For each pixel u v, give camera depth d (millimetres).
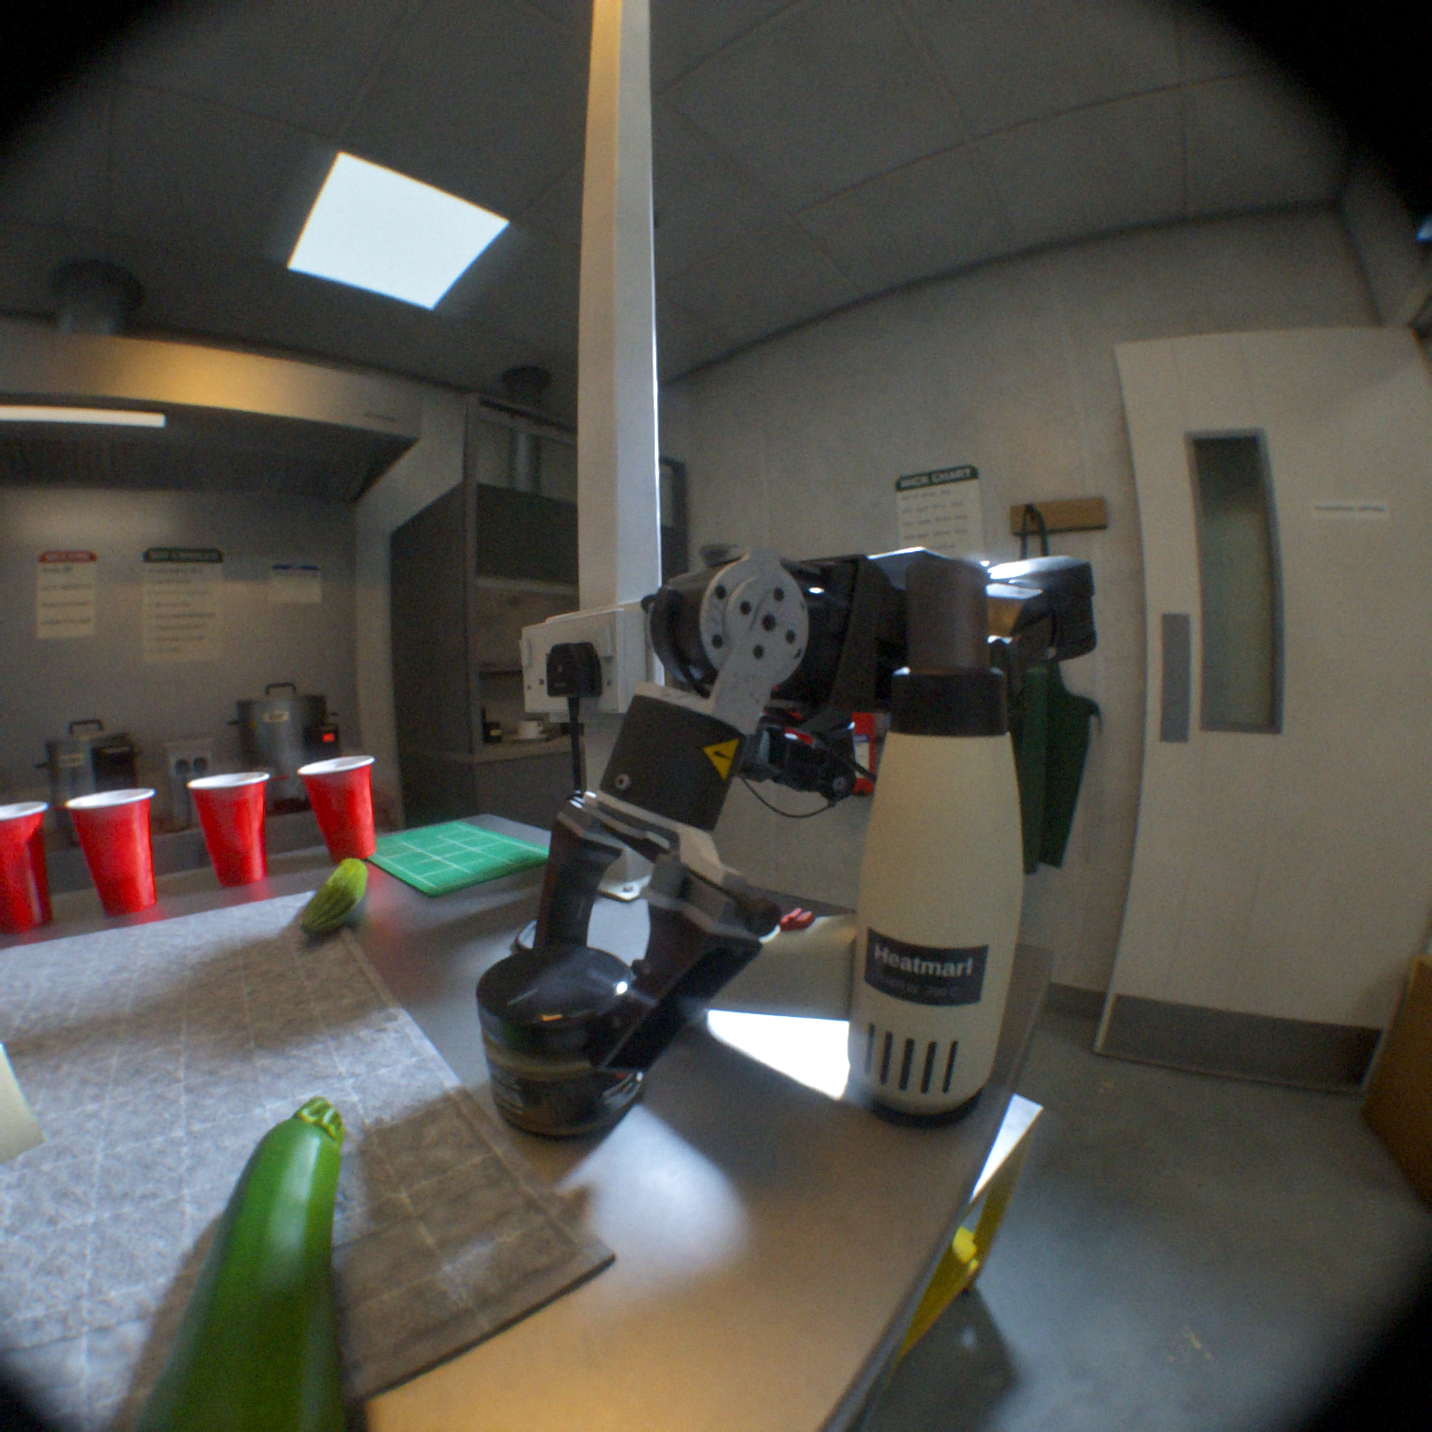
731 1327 124
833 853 2131
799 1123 218
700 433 2319
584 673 458
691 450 2366
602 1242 155
